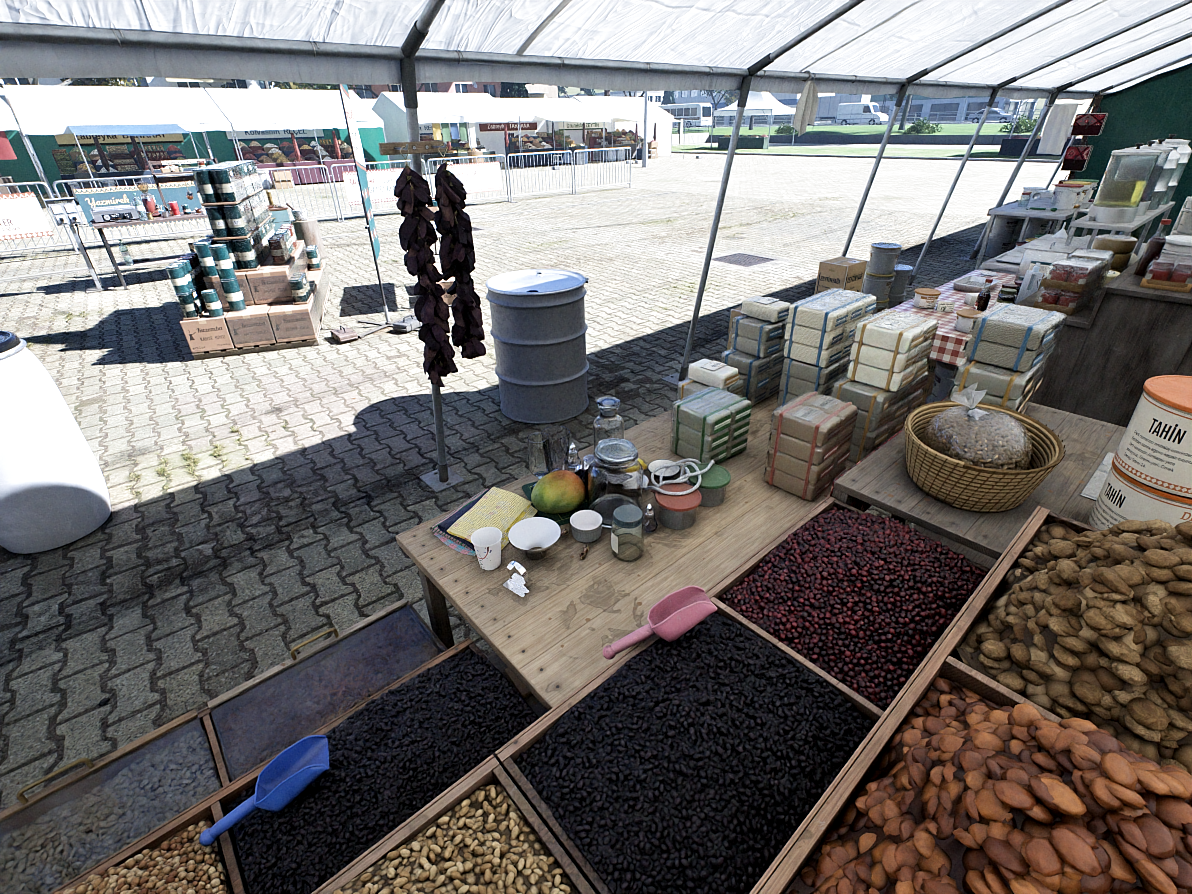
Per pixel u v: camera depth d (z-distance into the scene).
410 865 0.729
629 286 6.803
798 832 0.601
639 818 0.755
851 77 3.723
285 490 3.098
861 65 3.627
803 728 0.870
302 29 1.723
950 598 1.087
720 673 0.946
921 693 0.749
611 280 7.077
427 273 2.171
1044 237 4.893
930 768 0.587
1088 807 0.472
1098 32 4.621
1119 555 0.773
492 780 0.860
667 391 4.133
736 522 1.580
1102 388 2.507
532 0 1.928
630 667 0.987
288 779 0.939
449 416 3.848
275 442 3.580
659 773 0.791
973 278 3.752
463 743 1.026
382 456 3.397
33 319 6.104
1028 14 3.651
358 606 2.339
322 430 3.708
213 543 2.710
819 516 1.350
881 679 0.980
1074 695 0.722
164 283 7.438
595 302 6.231
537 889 0.710
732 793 0.772
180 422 3.856
